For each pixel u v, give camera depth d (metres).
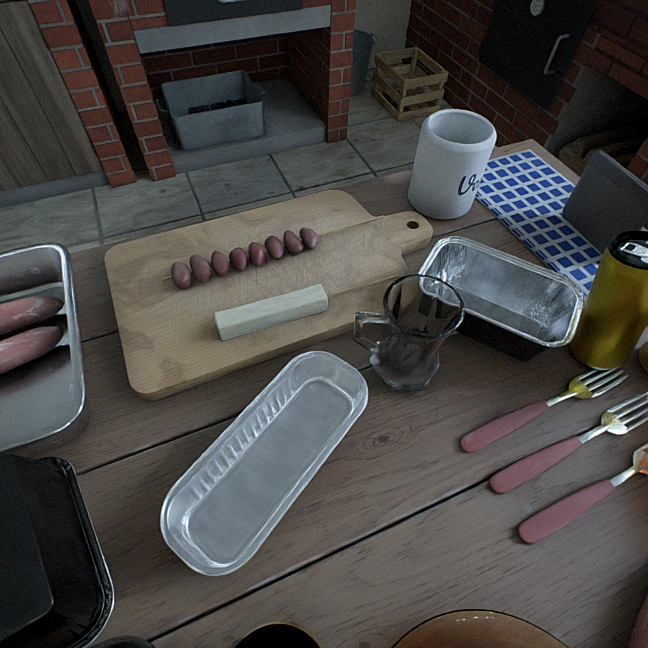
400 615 0.313
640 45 1.340
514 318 0.475
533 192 0.604
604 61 1.451
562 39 1.548
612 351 0.404
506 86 1.868
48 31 1.321
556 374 0.435
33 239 1.595
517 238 0.552
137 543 0.336
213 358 0.416
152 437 0.387
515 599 0.321
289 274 0.482
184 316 0.445
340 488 0.365
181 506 0.335
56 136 1.553
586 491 0.358
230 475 0.368
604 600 0.322
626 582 0.329
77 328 0.394
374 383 0.424
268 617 0.310
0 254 0.444
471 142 0.549
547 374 0.435
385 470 0.374
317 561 0.348
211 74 2.065
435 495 0.363
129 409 0.402
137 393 0.398
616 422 0.403
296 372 0.399
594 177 0.513
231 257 0.474
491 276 0.471
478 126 0.529
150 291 0.463
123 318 0.441
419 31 2.285
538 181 0.619
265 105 2.044
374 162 1.932
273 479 0.366
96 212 1.695
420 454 0.383
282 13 1.522
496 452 0.386
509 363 0.441
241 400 0.410
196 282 0.472
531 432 0.398
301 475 0.369
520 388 0.425
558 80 1.611
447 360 0.442
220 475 0.365
